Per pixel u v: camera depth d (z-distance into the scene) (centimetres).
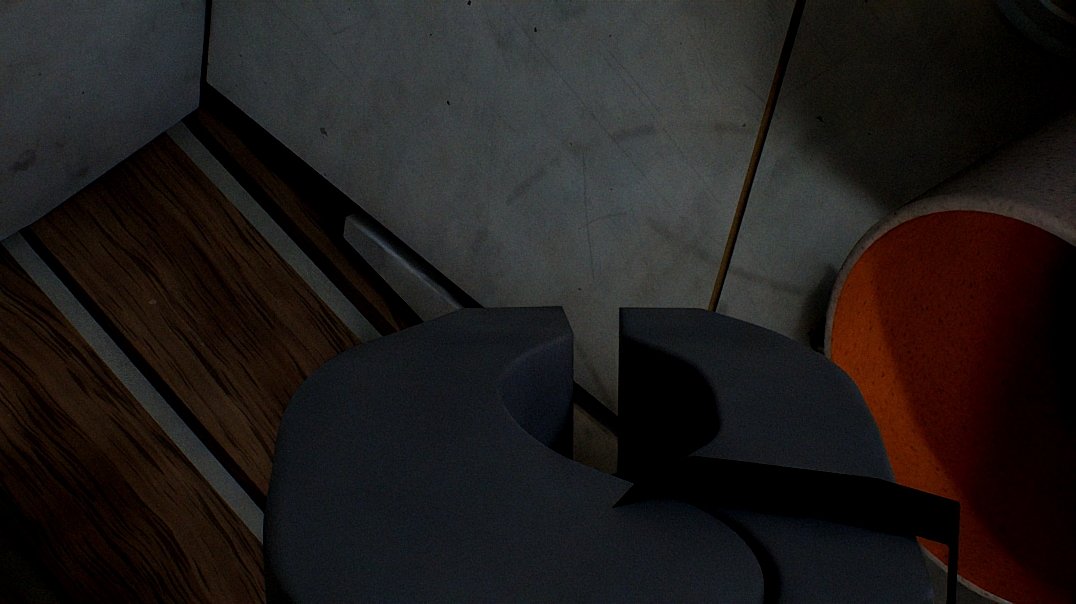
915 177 46.1
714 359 24.9
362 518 20.6
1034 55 42.7
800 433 22.5
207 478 60.5
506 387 24.4
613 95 52.0
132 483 59.2
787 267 50.0
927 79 44.8
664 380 25.6
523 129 54.9
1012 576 38.4
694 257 52.2
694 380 24.7
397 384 23.9
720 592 19.2
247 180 65.2
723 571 19.6
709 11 48.6
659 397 25.9
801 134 48.0
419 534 20.3
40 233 63.5
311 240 64.0
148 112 63.8
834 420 22.8
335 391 23.7
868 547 20.0
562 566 19.7
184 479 59.6
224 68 63.7
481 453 22.1
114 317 62.2
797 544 20.1
